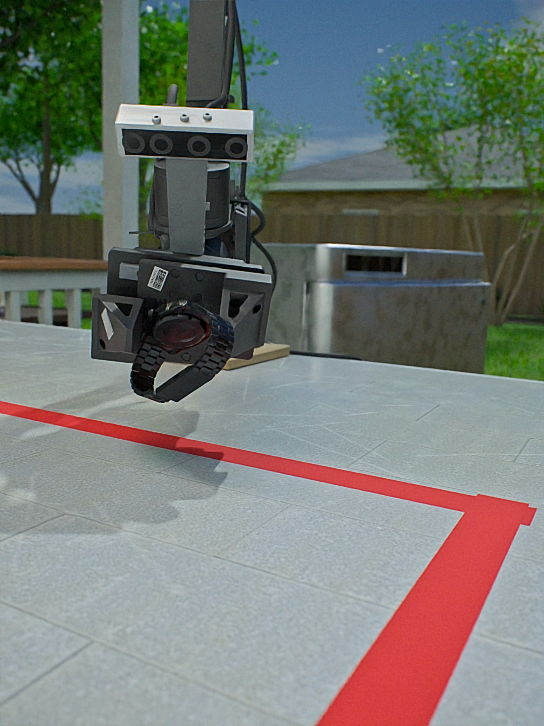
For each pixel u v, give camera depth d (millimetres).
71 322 2228
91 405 574
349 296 1643
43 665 213
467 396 669
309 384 704
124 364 788
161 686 205
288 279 1736
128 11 2258
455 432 525
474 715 196
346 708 197
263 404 601
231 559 293
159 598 257
